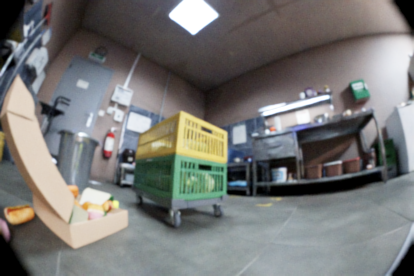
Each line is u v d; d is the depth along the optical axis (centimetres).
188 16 181.2
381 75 95.0
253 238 43.4
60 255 9.6
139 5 148.0
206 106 397.1
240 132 294.5
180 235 46.3
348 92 152.2
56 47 99.2
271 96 263.2
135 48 244.5
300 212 69.9
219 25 203.5
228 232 51.8
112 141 188.4
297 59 233.0
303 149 198.2
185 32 219.3
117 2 128.0
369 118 99.6
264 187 222.2
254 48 249.0
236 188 191.5
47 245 8.8
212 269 24.4
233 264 26.5
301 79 222.2
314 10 126.7
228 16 183.3
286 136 161.3
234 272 22.7
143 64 267.2
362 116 101.6
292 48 228.0
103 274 12.9
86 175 89.2
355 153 132.7
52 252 8.3
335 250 19.0
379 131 74.0
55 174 17.8
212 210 96.5
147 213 71.0
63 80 134.5
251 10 165.5
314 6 119.0
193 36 229.3
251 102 294.6
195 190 70.8
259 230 51.5
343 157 146.8
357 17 83.8
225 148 91.8
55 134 123.8
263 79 285.4
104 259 18.3
